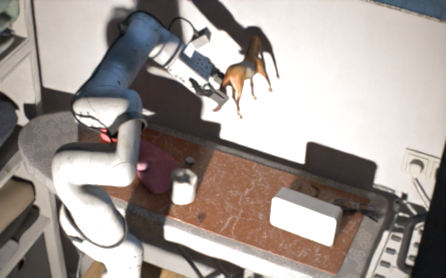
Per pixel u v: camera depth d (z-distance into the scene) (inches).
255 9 85.58
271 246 85.13
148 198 89.99
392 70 82.71
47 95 106.91
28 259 115.58
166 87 97.22
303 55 86.38
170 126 100.64
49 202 113.61
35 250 116.79
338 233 86.64
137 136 68.35
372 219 88.07
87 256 124.02
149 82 97.91
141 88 99.02
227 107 95.02
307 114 90.68
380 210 89.37
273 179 92.65
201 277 98.20
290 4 83.40
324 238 84.80
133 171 67.80
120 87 71.24
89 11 95.41
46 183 92.89
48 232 117.97
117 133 69.60
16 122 101.89
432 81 81.37
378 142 88.71
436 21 77.07
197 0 88.04
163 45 79.37
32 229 113.89
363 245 85.49
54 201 114.74
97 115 68.02
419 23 78.26
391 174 90.45
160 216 88.10
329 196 90.78
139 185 91.48
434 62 80.02
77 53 100.18
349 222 87.86
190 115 98.19
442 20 76.71
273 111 92.48
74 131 98.24
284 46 86.75
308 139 92.66
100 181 67.71
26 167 94.82
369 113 87.03
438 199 49.65
